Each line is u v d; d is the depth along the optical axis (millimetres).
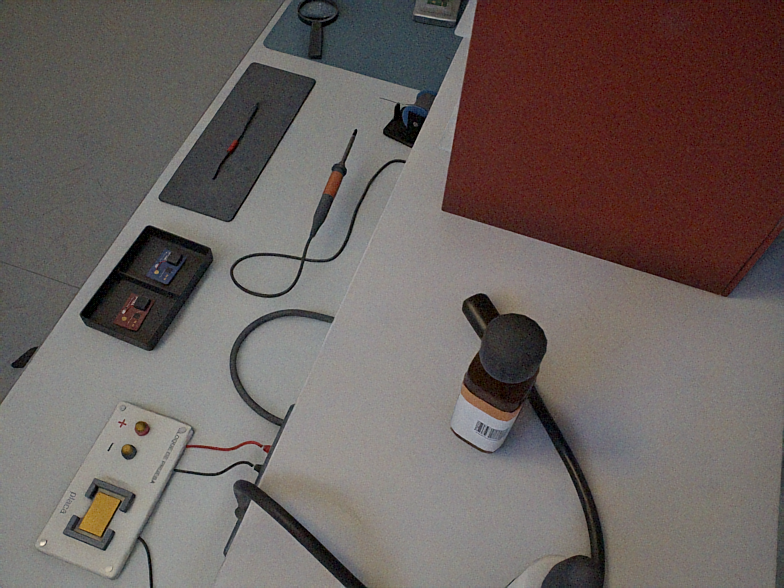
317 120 1042
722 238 341
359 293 362
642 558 300
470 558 296
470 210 385
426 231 386
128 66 2186
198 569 704
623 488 316
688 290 375
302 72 1095
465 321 357
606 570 296
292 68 1098
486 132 337
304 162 997
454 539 300
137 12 2325
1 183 1915
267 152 998
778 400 343
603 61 286
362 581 289
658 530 307
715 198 323
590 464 321
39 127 2031
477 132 339
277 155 1001
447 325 355
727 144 298
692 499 315
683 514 311
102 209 1887
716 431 333
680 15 260
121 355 823
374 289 364
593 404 337
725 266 355
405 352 346
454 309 360
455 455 319
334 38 1138
